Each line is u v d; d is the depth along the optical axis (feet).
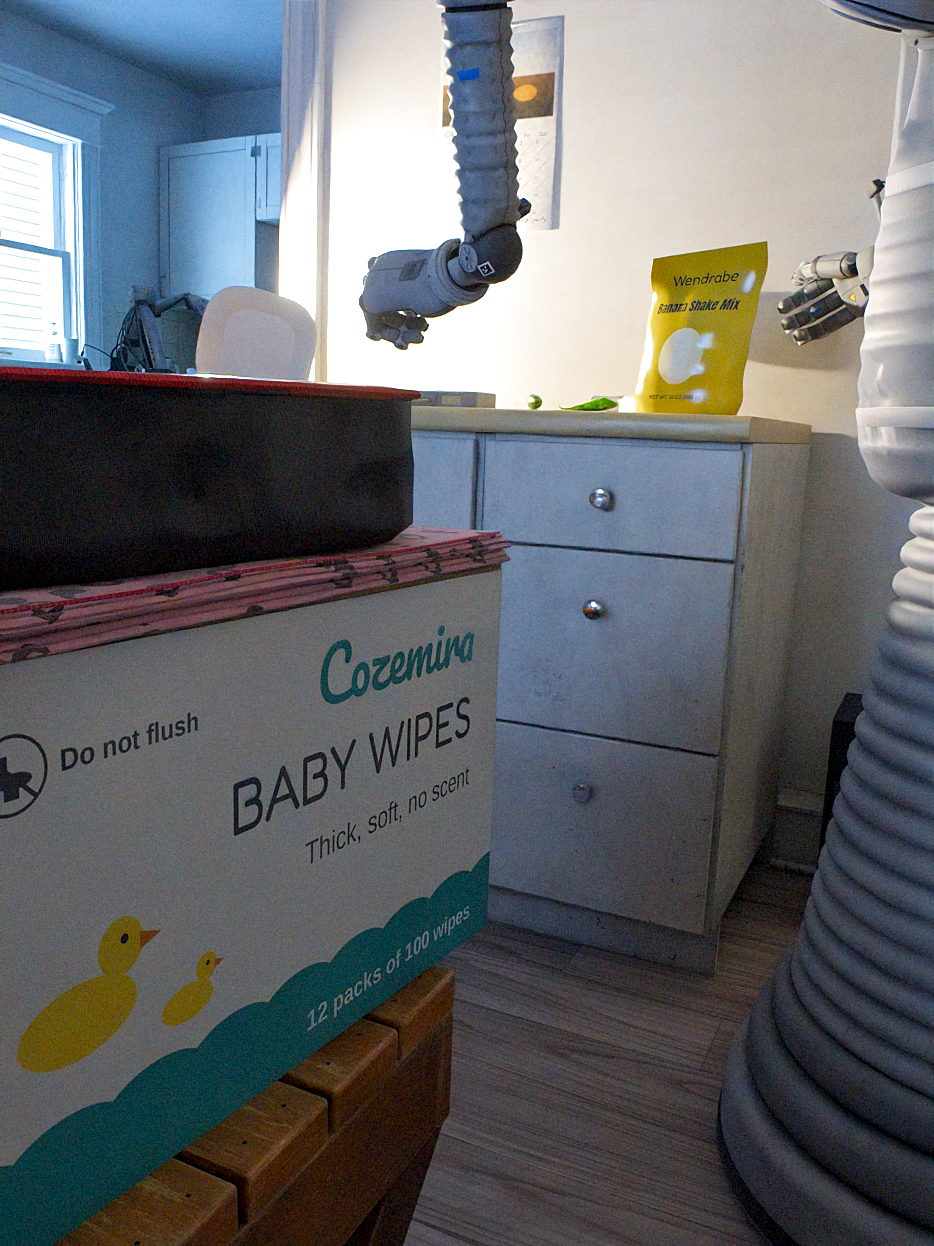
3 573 1.519
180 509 1.722
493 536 2.589
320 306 8.095
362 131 7.725
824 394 6.567
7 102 13.281
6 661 1.371
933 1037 3.343
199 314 12.254
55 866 1.558
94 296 15.022
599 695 5.353
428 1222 3.779
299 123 7.895
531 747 5.571
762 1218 3.676
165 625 1.633
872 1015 3.498
